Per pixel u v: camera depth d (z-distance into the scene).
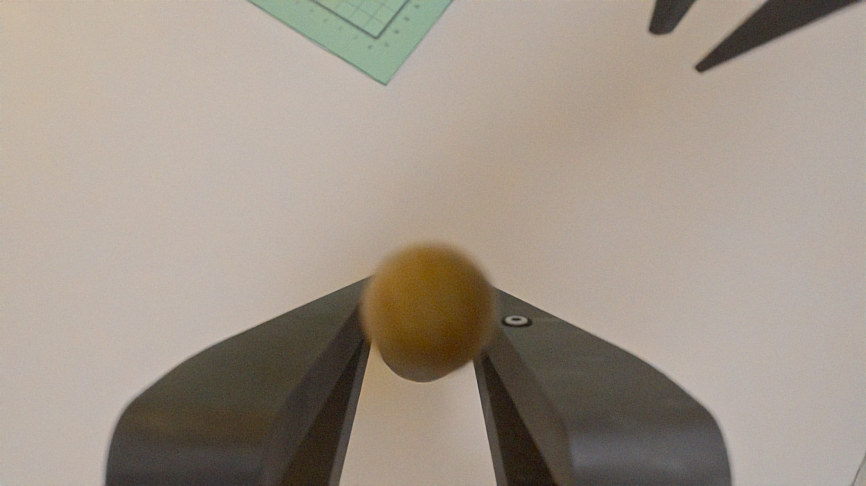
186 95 0.310
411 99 0.312
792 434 0.267
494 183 0.299
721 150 0.307
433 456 0.261
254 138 0.304
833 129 0.311
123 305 0.278
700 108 0.313
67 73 0.313
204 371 0.082
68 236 0.287
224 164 0.300
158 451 0.069
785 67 0.322
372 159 0.302
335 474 0.109
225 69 0.315
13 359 0.270
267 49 0.319
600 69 0.319
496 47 0.322
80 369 0.269
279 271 0.284
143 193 0.294
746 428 0.267
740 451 0.264
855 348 0.278
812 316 0.282
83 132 0.303
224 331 0.276
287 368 0.085
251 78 0.314
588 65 0.320
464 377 0.271
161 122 0.306
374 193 0.297
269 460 0.070
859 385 0.273
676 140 0.308
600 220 0.294
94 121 0.305
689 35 0.326
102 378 0.269
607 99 0.314
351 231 0.291
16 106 0.307
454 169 0.301
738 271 0.288
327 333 0.100
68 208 0.291
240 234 0.289
